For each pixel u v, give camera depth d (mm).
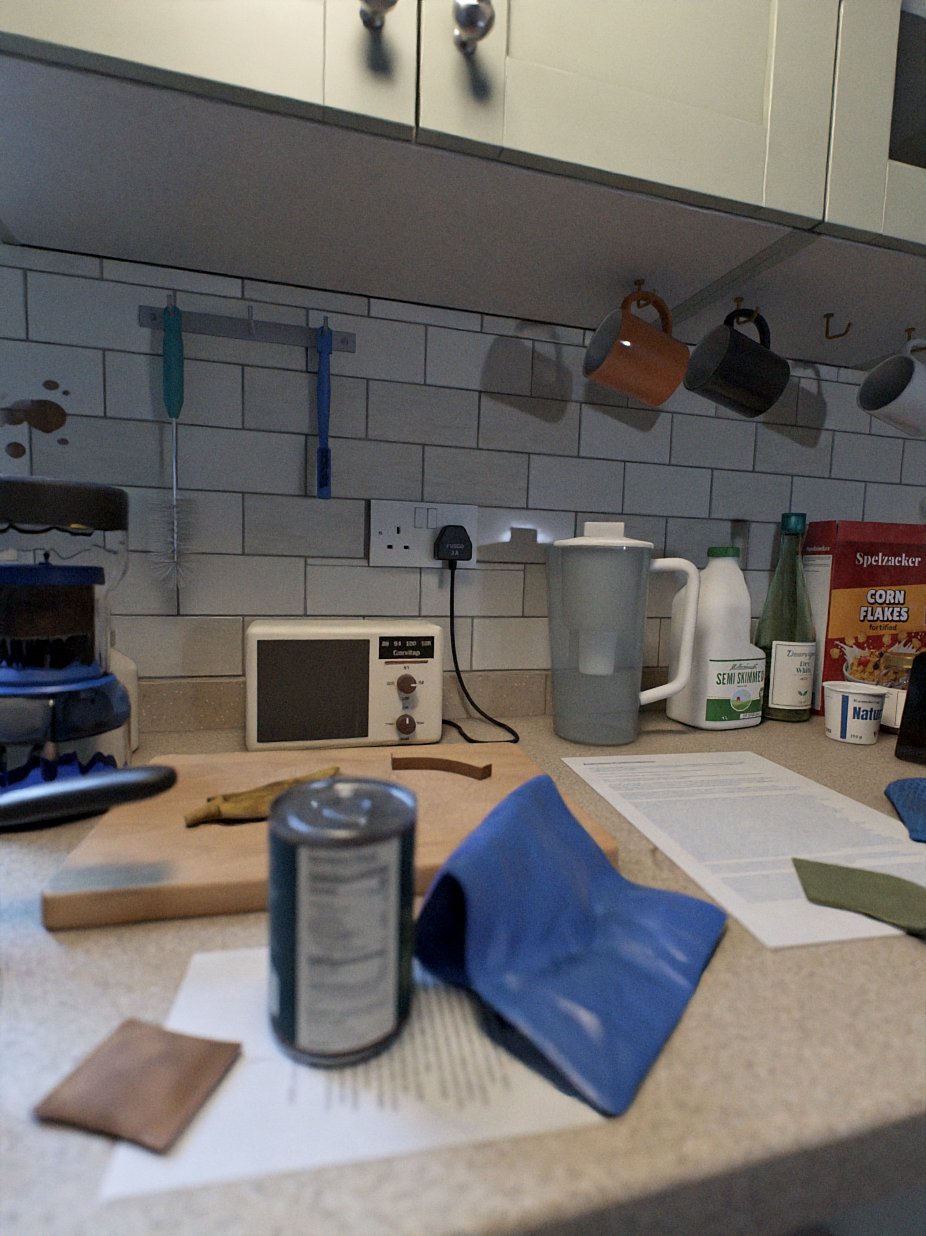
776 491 967
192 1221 193
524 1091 244
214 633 757
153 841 402
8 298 668
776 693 864
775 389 715
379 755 593
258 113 459
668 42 530
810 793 583
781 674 859
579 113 506
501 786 520
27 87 439
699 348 752
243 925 349
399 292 756
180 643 748
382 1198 201
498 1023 278
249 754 585
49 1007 282
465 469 826
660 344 665
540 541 865
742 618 798
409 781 525
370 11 435
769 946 342
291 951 250
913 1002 302
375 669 678
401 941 263
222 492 746
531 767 571
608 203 559
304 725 661
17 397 679
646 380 678
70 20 405
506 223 596
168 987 297
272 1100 236
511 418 837
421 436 805
